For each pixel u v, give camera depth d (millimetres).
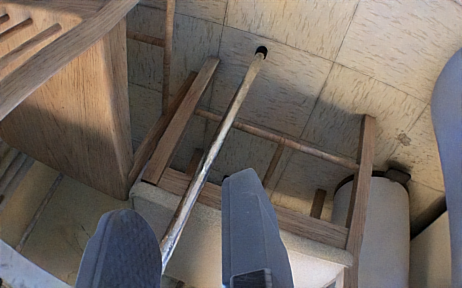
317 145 1017
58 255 1033
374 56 738
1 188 928
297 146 756
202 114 773
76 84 445
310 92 883
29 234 952
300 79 863
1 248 347
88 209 1183
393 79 762
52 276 346
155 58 958
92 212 1179
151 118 1164
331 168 1072
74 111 496
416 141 872
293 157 1090
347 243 599
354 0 653
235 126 768
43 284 335
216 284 814
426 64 693
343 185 1071
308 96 895
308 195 1213
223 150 1172
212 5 778
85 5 390
